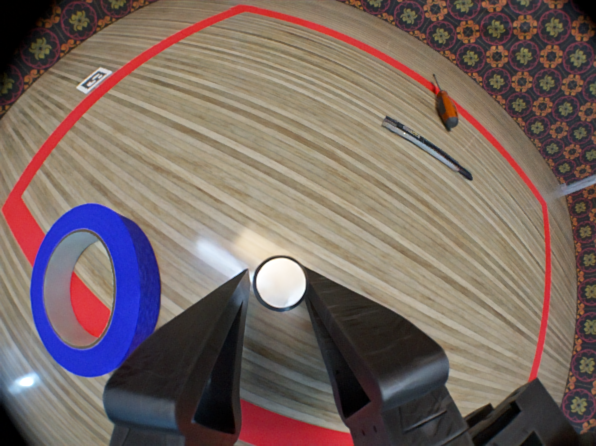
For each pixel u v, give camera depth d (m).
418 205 0.164
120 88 0.131
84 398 0.068
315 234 0.138
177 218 0.120
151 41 0.157
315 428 0.104
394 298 0.139
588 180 0.265
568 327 0.210
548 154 0.327
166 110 0.137
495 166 0.226
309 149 0.154
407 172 0.171
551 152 0.316
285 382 0.110
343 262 0.137
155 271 0.105
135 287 0.083
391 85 0.209
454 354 0.139
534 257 0.206
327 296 0.067
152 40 0.158
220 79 0.157
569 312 0.221
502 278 0.174
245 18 0.201
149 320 0.092
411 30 0.300
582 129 0.207
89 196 0.105
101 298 0.093
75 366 0.059
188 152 0.132
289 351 0.116
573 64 0.132
